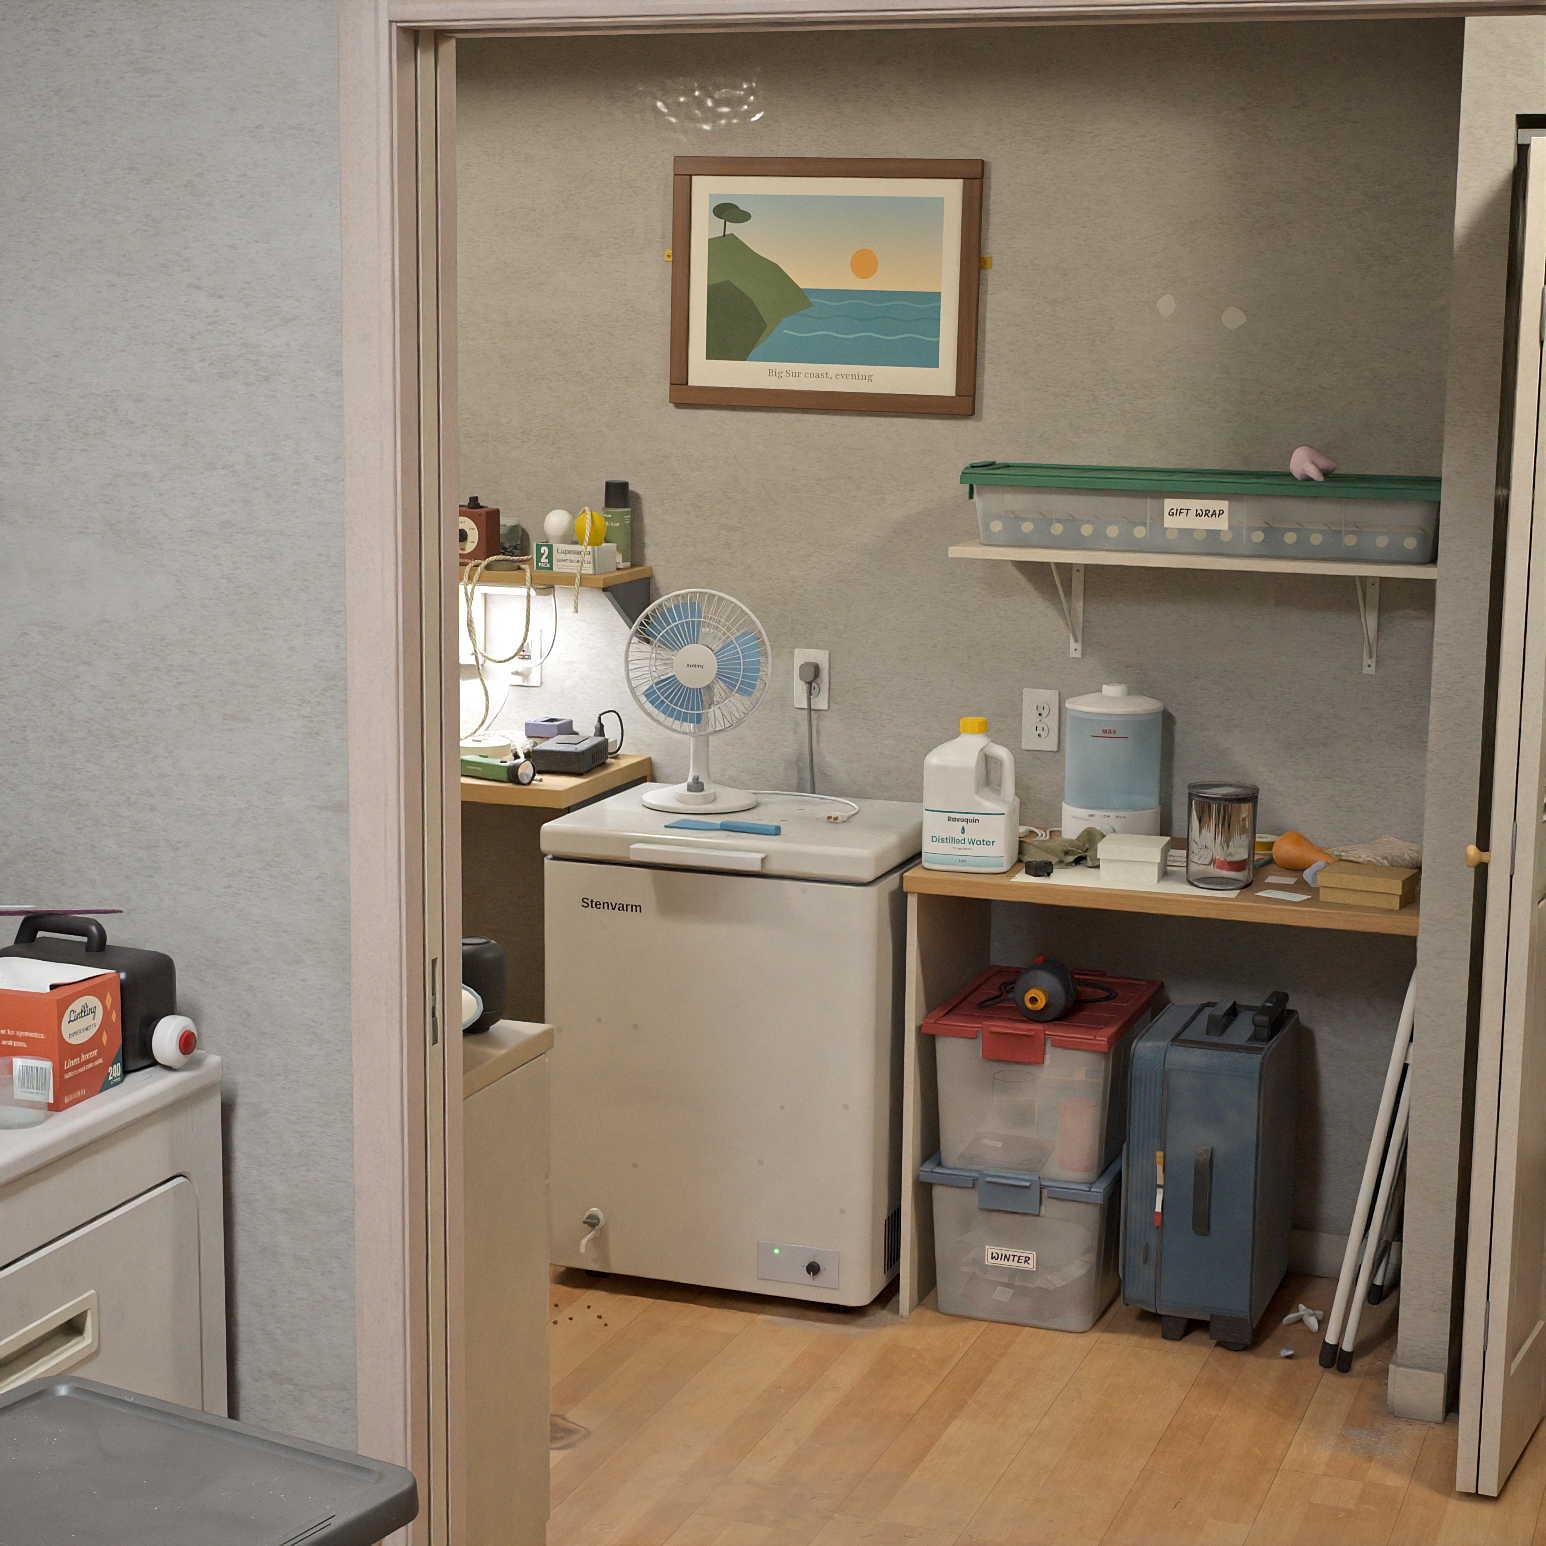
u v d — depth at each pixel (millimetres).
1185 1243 4817
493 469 5551
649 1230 5029
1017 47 5068
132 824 3269
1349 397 4962
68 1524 2231
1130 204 5042
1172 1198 4813
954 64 5112
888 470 5273
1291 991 5162
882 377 5239
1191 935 5211
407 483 3096
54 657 3271
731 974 4897
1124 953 5260
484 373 5526
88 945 3150
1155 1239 4835
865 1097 4855
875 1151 4897
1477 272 4259
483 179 5464
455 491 3207
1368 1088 5141
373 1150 3210
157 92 3111
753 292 5300
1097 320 5095
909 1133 4934
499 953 3755
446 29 3088
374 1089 3197
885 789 5373
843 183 5207
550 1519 4150
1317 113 4907
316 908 3202
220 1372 3264
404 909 3162
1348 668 5036
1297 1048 5042
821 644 5372
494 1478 3736
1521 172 4343
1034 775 5267
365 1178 3217
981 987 5148
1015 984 4908
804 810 5133
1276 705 5091
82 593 3244
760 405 5321
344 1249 3259
